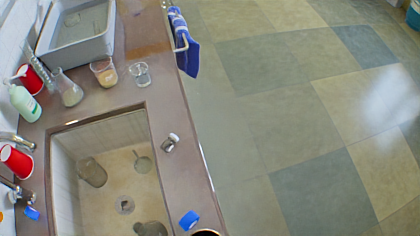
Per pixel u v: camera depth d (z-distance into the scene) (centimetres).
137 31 97.9
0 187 56.3
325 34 228.6
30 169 66.4
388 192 149.4
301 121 178.8
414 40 237.7
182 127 75.5
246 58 209.0
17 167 61.1
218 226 61.2
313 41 222.2
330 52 215.6
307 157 165.0
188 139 73.5
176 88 82.6
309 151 167.1
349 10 255.2
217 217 62.4
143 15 103.6
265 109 183.8
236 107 184.7
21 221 58.4
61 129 77.4
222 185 156.2
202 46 216.3
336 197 150.3
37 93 83.1
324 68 205.1
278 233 140.5
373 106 186.0
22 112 70.4
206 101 187.3
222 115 181.3
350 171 158.9
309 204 148.9
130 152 98.6
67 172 83.5
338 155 165.2
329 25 236.7
